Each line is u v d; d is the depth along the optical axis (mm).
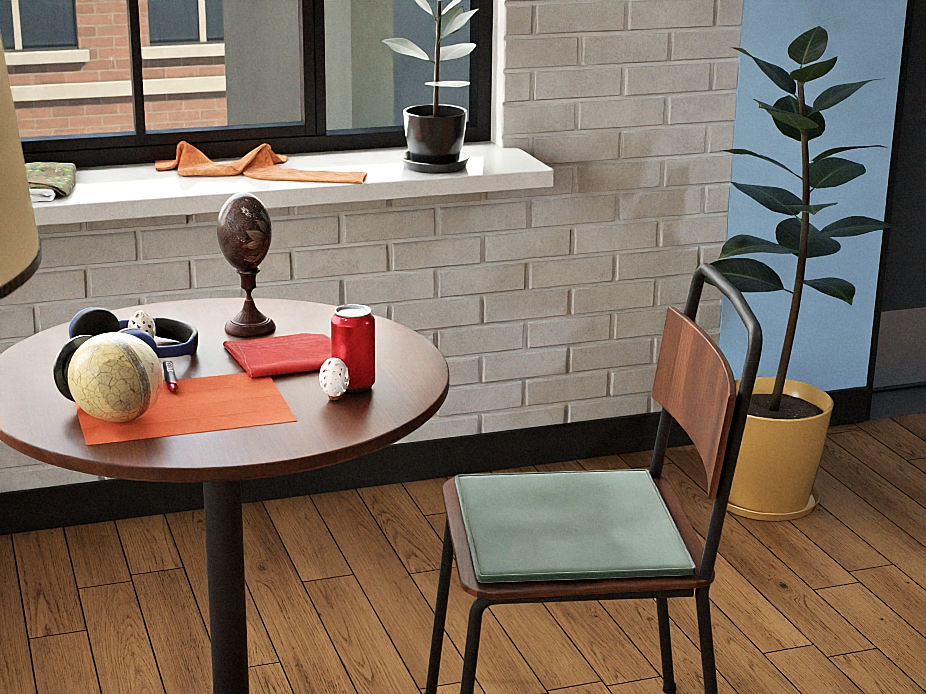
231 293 3568
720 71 3775
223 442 2234
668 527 2612
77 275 3441
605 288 3868
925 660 3125
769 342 4072
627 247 3852
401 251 3664
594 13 3624
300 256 3591
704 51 3745
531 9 3571
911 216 4273
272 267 3577
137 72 3422
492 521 2623
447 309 3750
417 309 3725
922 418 4271
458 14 3415
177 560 3470
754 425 3601
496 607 3297
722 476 2422
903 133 4178
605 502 2691
